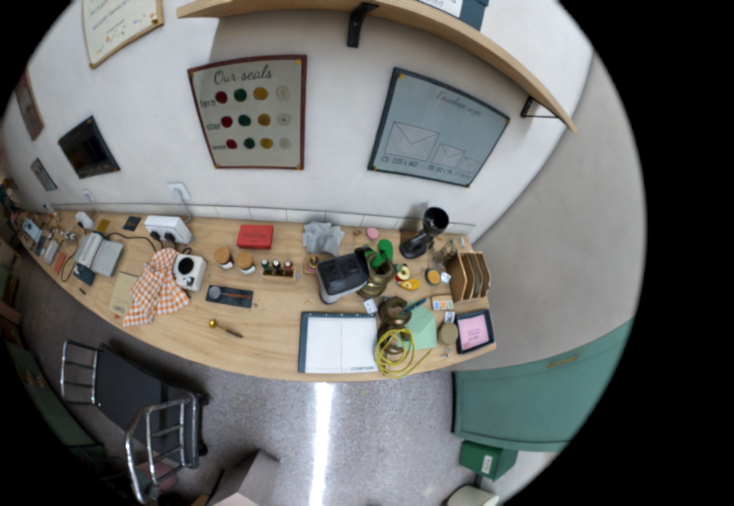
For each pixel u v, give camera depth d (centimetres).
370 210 71.4
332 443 81.0
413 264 69.9
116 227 70.6
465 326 53.7
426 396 99.4
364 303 60.3
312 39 27.8
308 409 97.8
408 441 76.7
